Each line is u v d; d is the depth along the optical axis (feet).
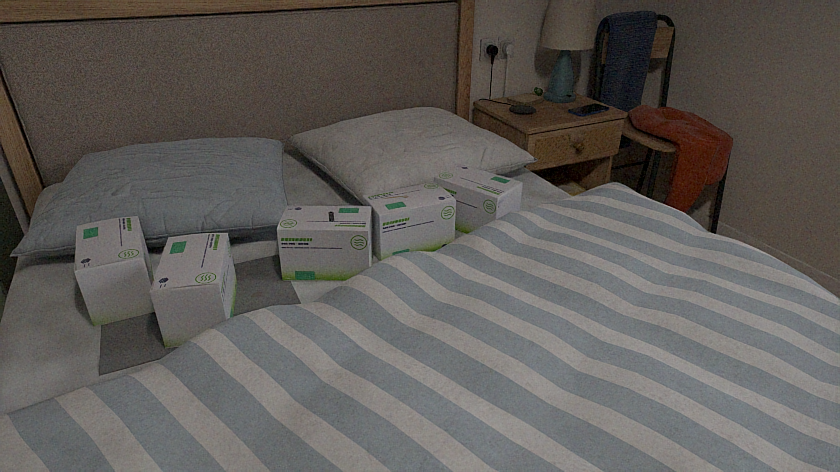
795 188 6.721
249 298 3.792
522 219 4.098
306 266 3.922
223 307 3.298
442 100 6.897
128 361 3.258
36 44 4.951
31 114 5.166
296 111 6.180
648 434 2.393
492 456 2.340
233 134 5.995
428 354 2.868
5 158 5.424
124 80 5.340
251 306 3.714
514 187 4.405
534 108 6.762
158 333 3.475
